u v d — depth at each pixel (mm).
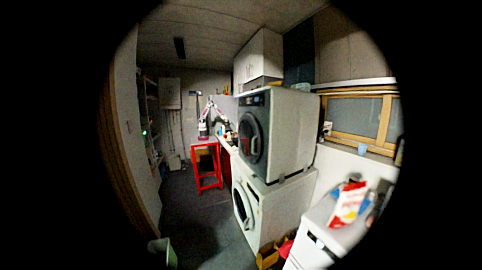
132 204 681
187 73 2242
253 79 1343
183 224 1083
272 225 699
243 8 802
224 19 939
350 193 321
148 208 845
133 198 687
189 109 2419
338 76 735
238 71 1718
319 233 362
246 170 846
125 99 714
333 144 819
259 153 654
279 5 749
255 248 765
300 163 743
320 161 845
